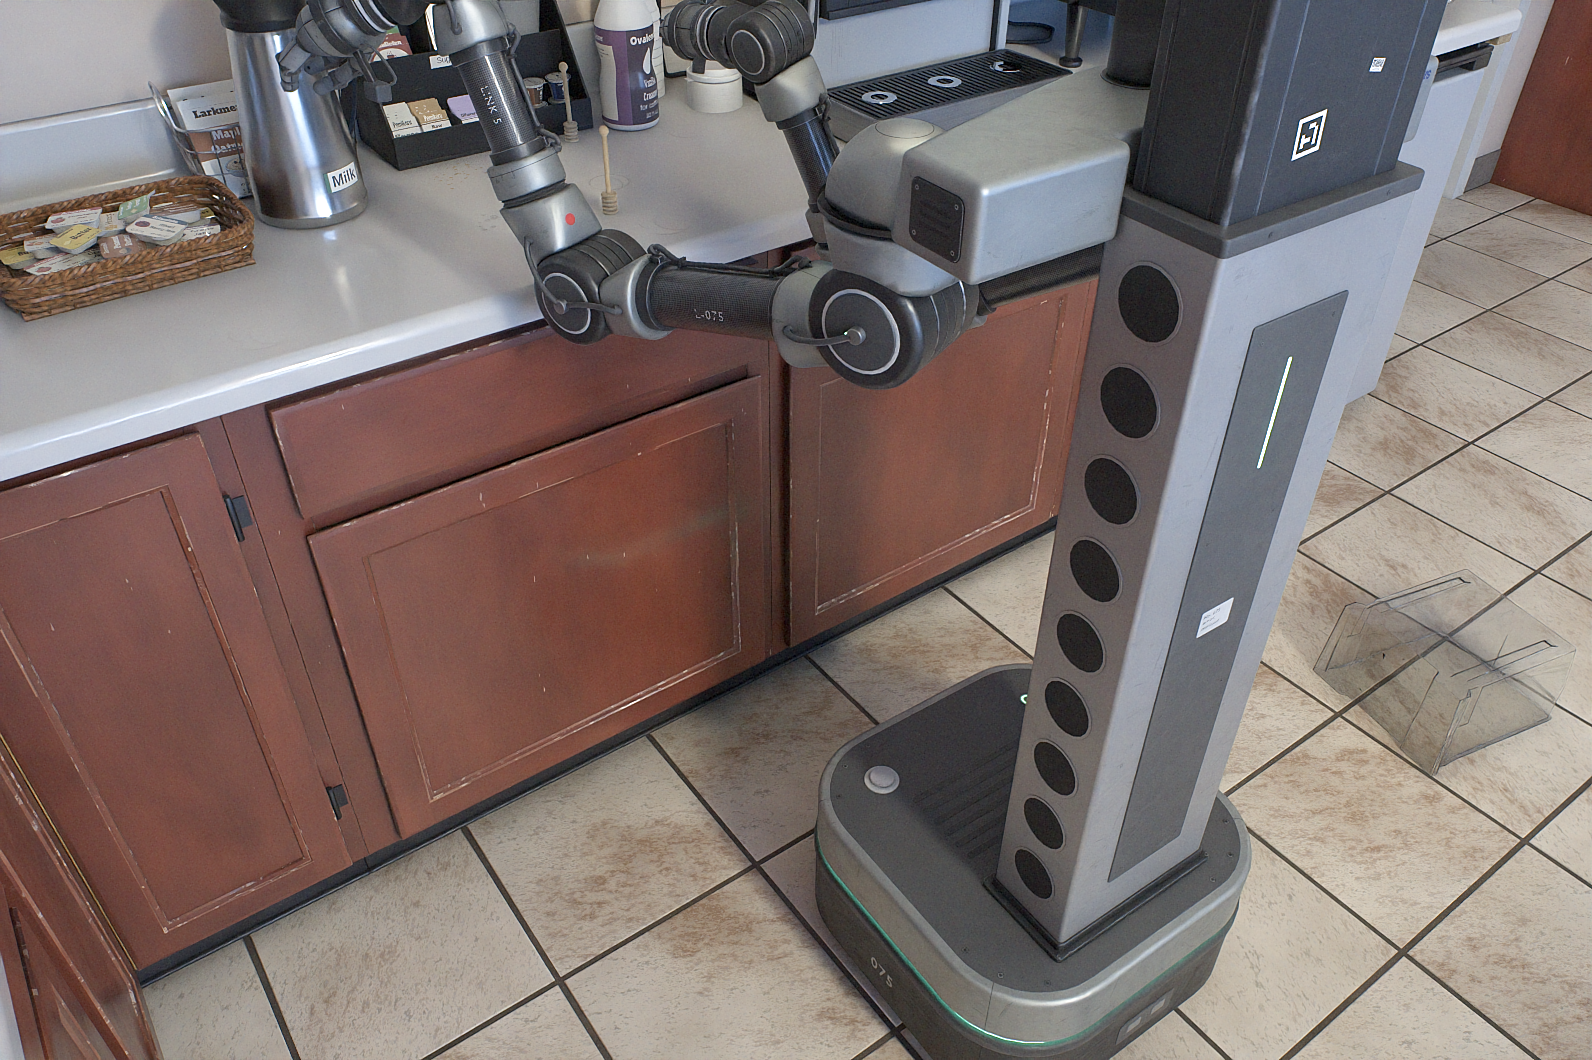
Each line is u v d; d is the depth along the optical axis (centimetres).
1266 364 99.9
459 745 170.2
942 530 214.6
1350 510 257.0
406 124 165.9
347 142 148.6
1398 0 87.6
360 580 145.5
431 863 183.8
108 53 153.1
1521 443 278.0
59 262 134.0
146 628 132.8
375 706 156.6
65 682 130.3
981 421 205.3
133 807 143.3
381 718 158.3
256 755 150.2
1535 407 290.6
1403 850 186.7
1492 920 176.9
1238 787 196.8
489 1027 162.7
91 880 144.1
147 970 166.6
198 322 130.1
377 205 155.5
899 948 152.2
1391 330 277.5
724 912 177.2
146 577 129.8
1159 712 123.5
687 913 177.0
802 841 187.5
